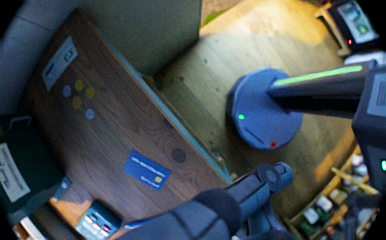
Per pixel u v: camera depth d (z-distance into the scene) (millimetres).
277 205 1262
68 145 255
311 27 980
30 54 193
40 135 255
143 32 524
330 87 359
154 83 904
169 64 1082
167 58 982
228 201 53
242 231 94
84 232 266
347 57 997
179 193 264
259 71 830
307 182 1222
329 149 1164
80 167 262
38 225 212
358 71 227
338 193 965
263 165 79
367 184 685
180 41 871
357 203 322
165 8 470
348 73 269
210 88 1105
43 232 212
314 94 470
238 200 57
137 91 237
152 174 258
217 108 1127
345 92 303
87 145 254
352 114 330
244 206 55
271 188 67
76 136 252
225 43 1049
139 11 394
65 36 219
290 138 888
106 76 234
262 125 879
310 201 1264
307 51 1026
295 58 1044
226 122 1141
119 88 237
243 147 1169
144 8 396
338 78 313
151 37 603
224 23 1021
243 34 1031
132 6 351
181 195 265
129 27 436
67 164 263
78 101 238
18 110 246
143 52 674
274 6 970
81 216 287
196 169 256
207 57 1070
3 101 178
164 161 255
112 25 366
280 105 850
